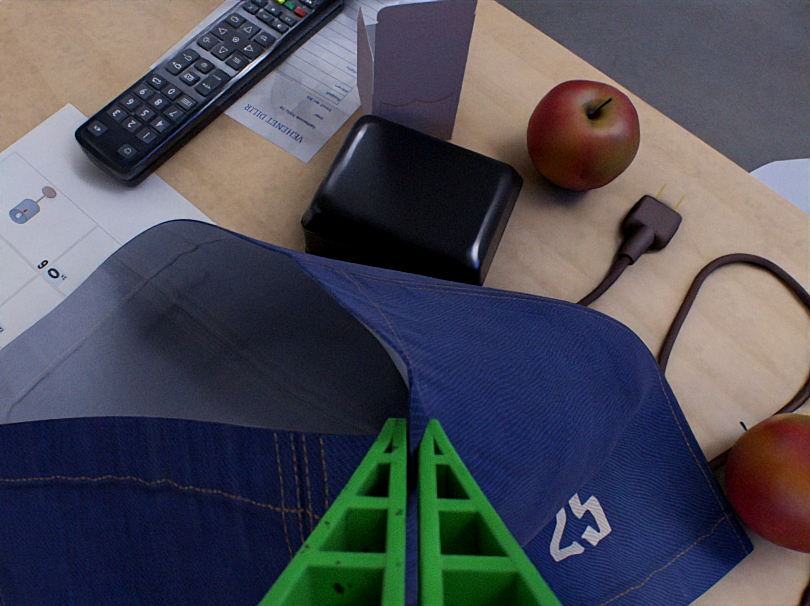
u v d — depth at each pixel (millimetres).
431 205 352
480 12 473
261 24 431
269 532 178
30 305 364
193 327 361
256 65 418
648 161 428
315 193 368
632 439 341
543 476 201
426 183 357
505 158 423
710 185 424
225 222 393
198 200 398
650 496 335
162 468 208
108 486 222
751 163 1517
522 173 419
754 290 394
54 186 395
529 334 250
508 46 462
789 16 1723
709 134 1544
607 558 322
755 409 364
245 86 421
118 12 455
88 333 350
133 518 218
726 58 1646
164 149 394
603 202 414
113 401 343
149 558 215
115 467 220
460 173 361
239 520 186
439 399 172
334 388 330
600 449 237
